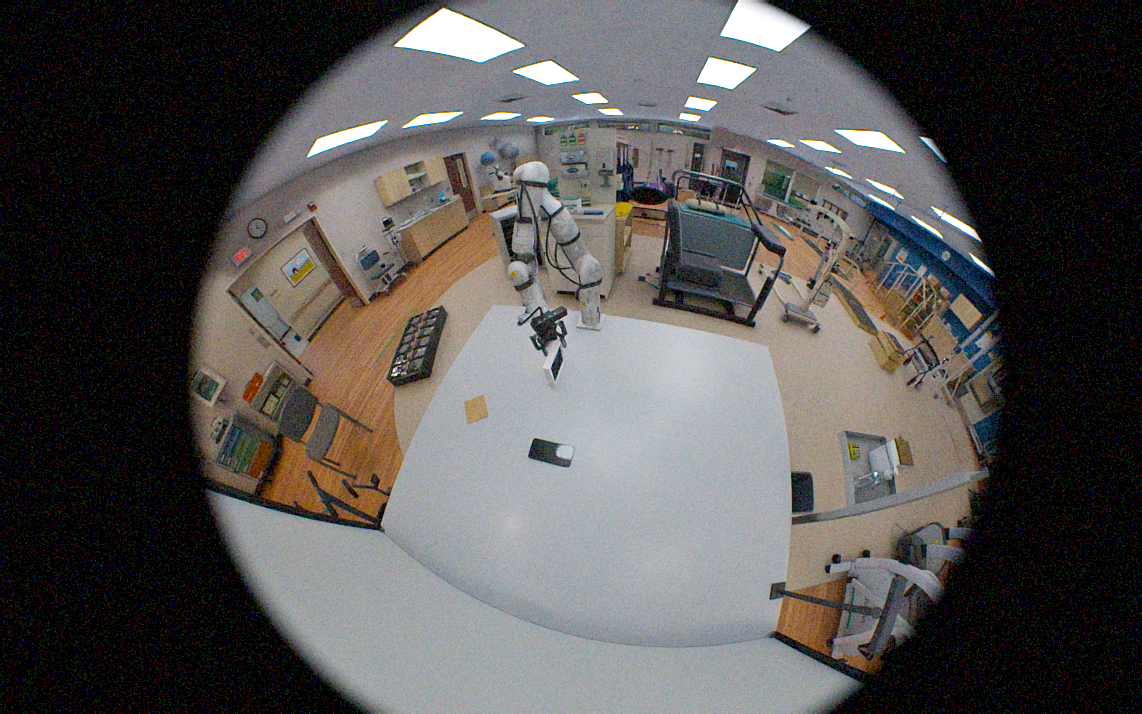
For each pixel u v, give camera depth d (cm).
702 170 565.8
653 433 76.9
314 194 99.1
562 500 65.0
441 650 16.4
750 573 45.0
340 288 258.9
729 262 226.9
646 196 395.8
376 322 250.9
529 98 220.0
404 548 49.5
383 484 122.1
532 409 83.6
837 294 266.8
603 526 60.0
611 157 137.9
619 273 262.2
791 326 210.5
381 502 113.1
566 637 36.7
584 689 16.8
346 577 18.1
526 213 53.8
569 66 114.6
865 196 307.1
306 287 220.6
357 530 39.1
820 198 444.0
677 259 189.9
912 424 111.7
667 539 56.3
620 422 79.8
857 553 67.4
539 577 50.2
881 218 284.7
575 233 68.7
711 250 223.2
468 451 73.9
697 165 564.0
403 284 311.6
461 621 29.0
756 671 15.4
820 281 162.5
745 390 84.7
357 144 105.0
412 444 74.3
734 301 198.6
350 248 212.4
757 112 170.3
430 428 78.8
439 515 59.3
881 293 285.1
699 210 296.2
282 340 320.9
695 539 55.3
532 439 76.9
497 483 67.7
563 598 46.4
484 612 37.6
